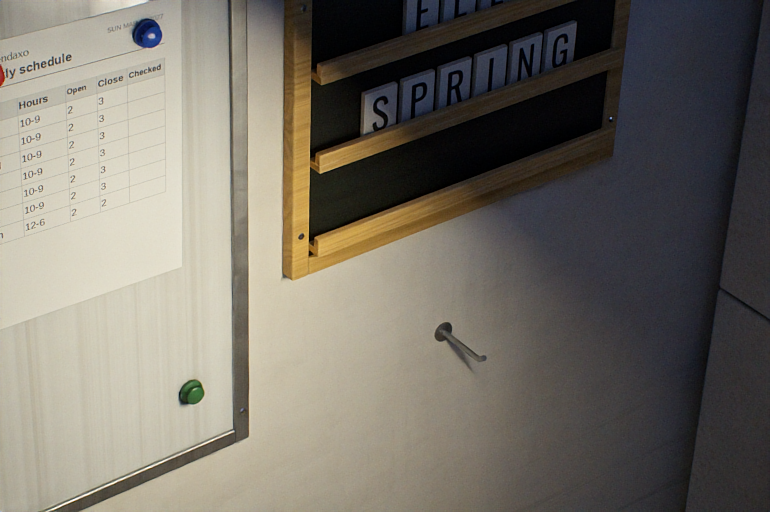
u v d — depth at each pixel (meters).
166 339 1.900
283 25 1.818
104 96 1.717
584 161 2.149
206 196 1.845
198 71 1.769
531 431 2.355
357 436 2.161
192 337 1.920
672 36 2.169
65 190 1.739
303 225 1.930
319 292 2.016
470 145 2.030
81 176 1.743
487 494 2.360
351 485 2.194
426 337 2.154
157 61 1.735
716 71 2.246
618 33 2.083
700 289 2.431
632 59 2.146
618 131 2.190
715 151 2.316
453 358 2.200
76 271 1.791
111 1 1.676
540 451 2.385
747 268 2.339
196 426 1.983
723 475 2.498
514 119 2.053
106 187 1.766
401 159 1.977
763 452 2.422
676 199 2.314
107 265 1.810
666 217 2.319
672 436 2.547
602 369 2.384
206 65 1.771
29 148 1.695
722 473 2.498
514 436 2.339
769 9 2.180
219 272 1.902
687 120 2.256
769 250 2.299
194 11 1.735
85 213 1.765
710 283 2.438
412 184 2.004
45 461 1.879
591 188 2.208
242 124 1.825
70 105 1.700
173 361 1.920
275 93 1.852
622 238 2.286
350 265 2.025
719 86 2.263
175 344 1.911
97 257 1.798
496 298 2.196
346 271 2.026
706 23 2.195
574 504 2.483
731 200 2.382
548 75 2.024
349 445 2.160
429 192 2.026
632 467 2.524
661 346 2.437
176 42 1.738
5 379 1.800
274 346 2.013
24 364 1.806
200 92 1.782
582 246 2.247
